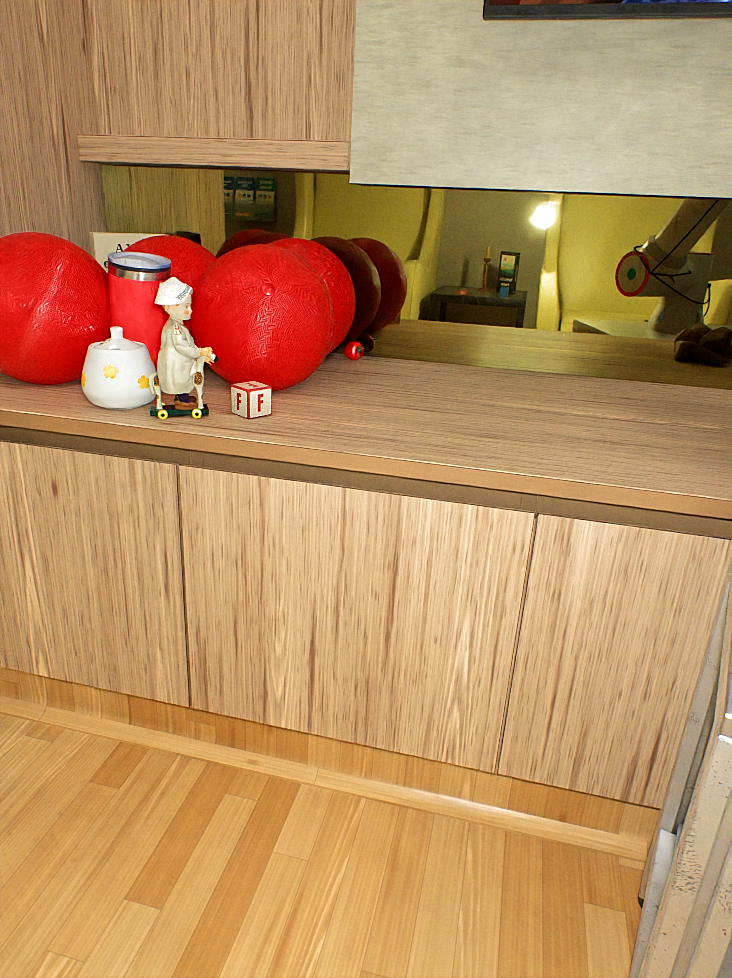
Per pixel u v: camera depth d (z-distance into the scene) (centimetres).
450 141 112.1
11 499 94.0
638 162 106.8
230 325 93.4
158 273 94.7
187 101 124.9
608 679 81.6
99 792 98.5
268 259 94.7
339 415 93.1
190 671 97.1
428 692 88.5
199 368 87.2
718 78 100.7
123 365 87.7
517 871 89.6
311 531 84.3
